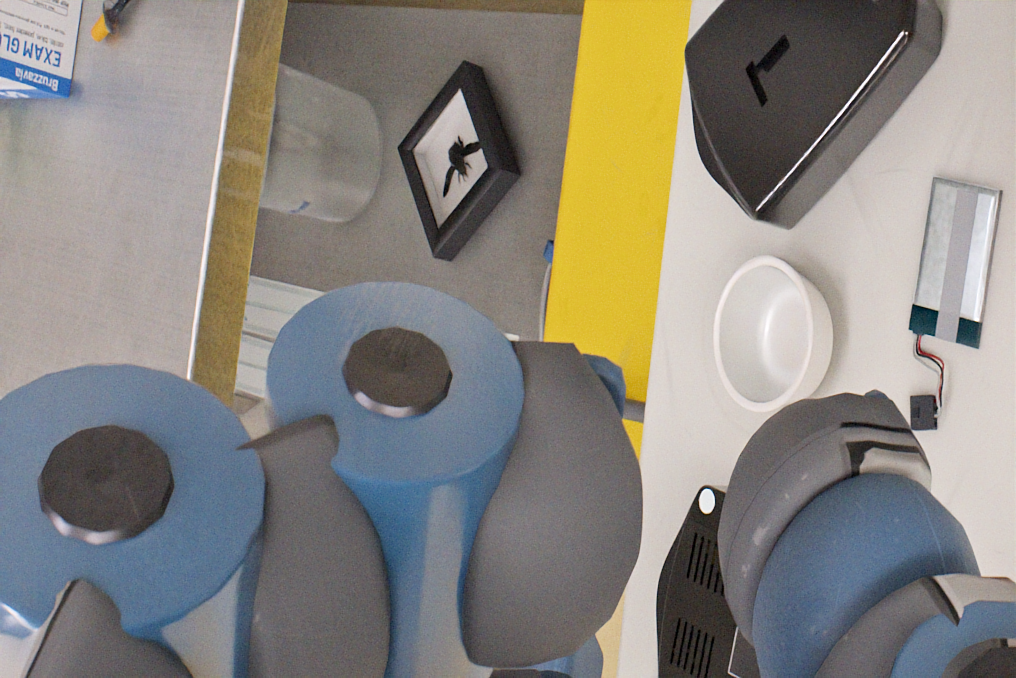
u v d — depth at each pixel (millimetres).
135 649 89
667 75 1110
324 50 1841
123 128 980
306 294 1780
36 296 1005
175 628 91
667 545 696
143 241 947
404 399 113
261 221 1849
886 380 654
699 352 706
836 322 672
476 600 114
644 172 1105
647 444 712
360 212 1756
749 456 151
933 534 140
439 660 115
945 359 641
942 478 632
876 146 677
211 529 97
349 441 109
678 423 705
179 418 104
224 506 99
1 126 1069
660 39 1120
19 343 1008
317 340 117
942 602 130
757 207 666
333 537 105
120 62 995
